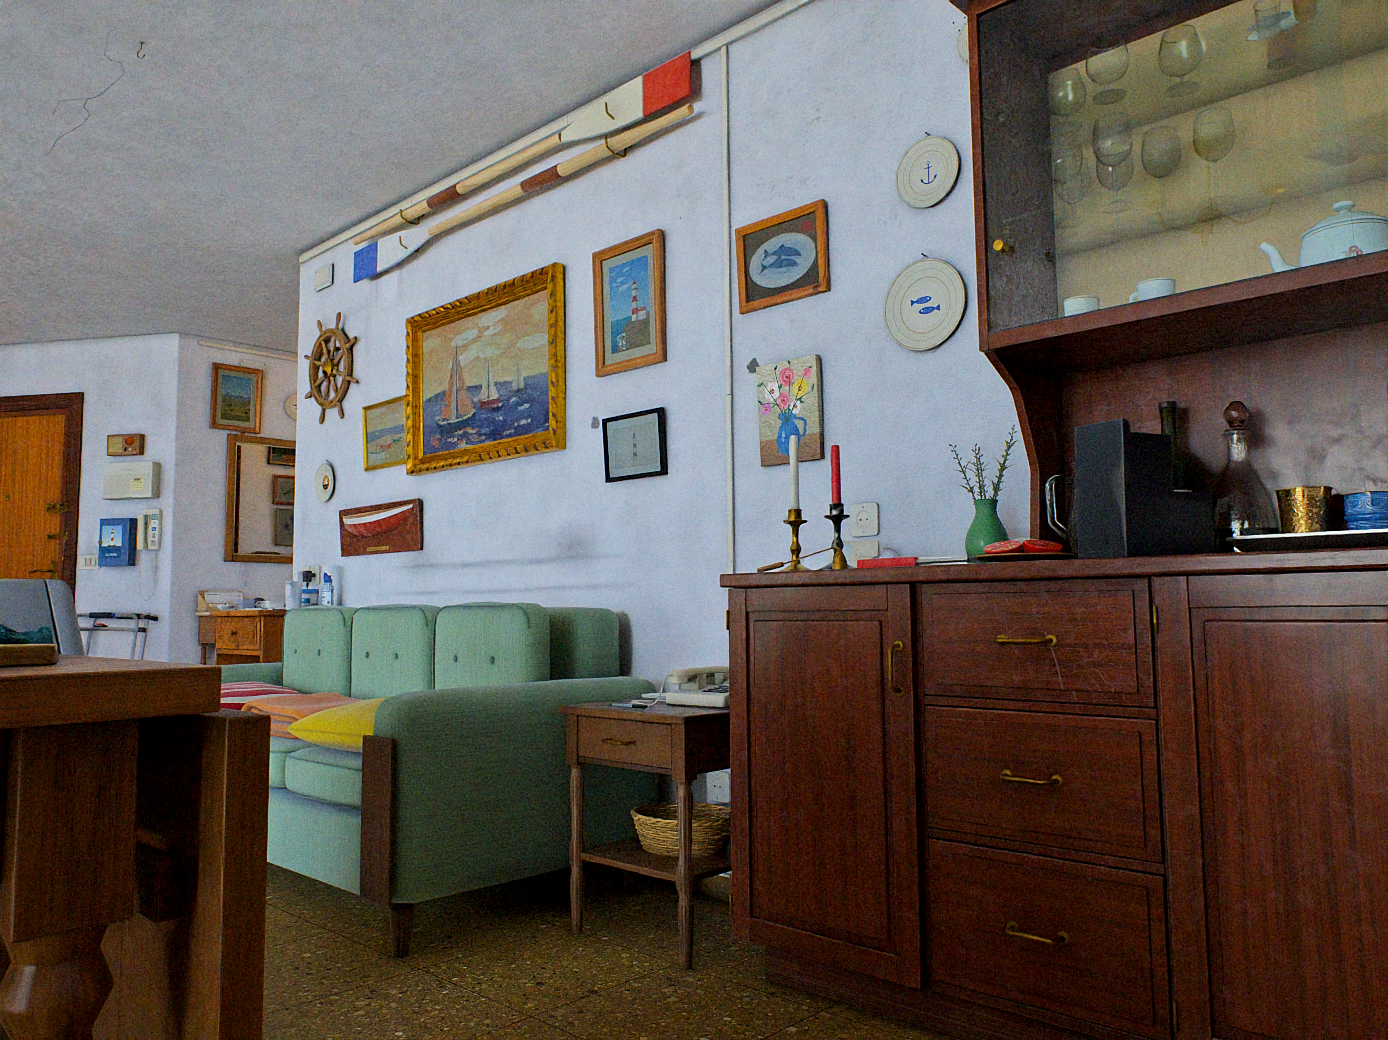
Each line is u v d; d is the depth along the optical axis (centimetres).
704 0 282.9
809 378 265.6
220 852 66.7
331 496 445.6
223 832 66.7
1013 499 228.0
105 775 65.0
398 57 310.3
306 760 267.6
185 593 602.8
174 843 72.0
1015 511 227.5
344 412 441.9
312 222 440.5
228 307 561.3
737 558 282.9
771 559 274.6
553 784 261.8
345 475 438.1
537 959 232.5
